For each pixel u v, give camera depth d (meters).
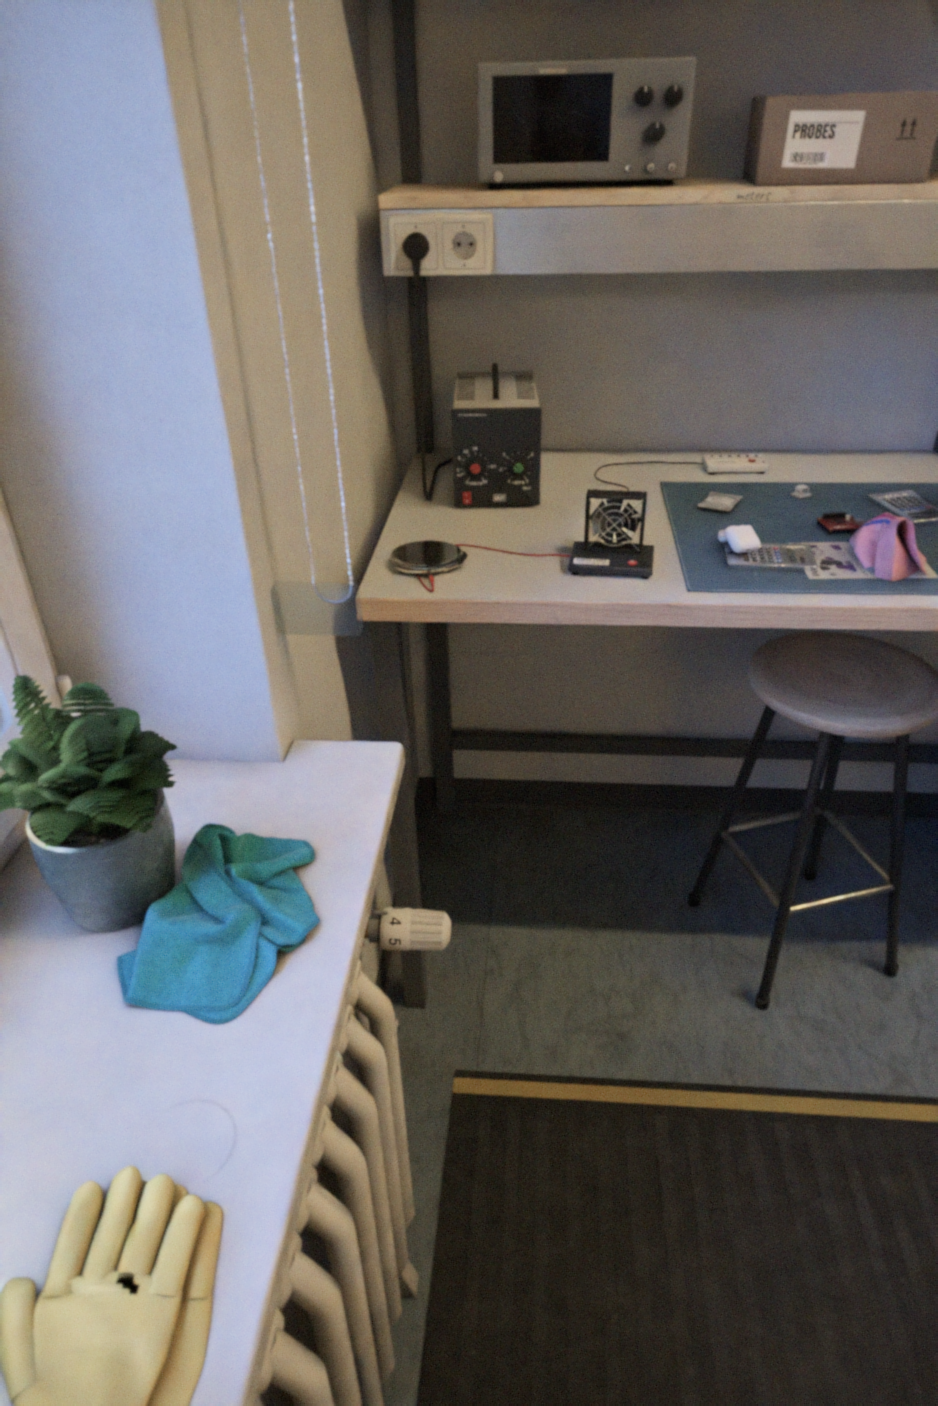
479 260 1.405
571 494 1.629
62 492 0.945
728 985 1.851
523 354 1.752
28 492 0.948
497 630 2.072
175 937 0.850
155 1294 0.600
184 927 0.852
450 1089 1.670
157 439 0.908
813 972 1.875
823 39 1.466
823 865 2.132
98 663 1.054
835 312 1.673
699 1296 1.374
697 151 1.558
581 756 2.239
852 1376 1.287
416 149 1.556
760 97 1.381
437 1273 1.407
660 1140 1.575
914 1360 1.302
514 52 1.505
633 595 1.296
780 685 1.580
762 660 1.650
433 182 1.611
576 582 1.334
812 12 1.450
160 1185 0.661
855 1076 1.677
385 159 1.598
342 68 1.333
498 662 2.116
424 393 1.770
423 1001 1.807
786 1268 1.404
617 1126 1.599
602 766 2.250
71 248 0.821
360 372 1.502
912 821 2.253
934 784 2.204
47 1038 0.784
